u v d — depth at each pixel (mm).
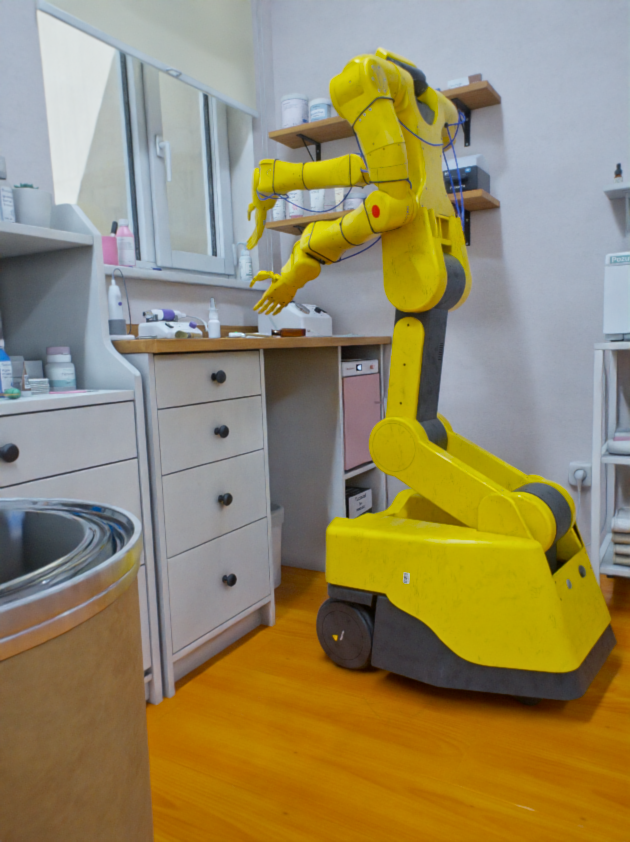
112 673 545
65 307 1531
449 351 2464
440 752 1332
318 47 2576
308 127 2442
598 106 2124
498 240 2326
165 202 2303
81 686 507
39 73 1755
